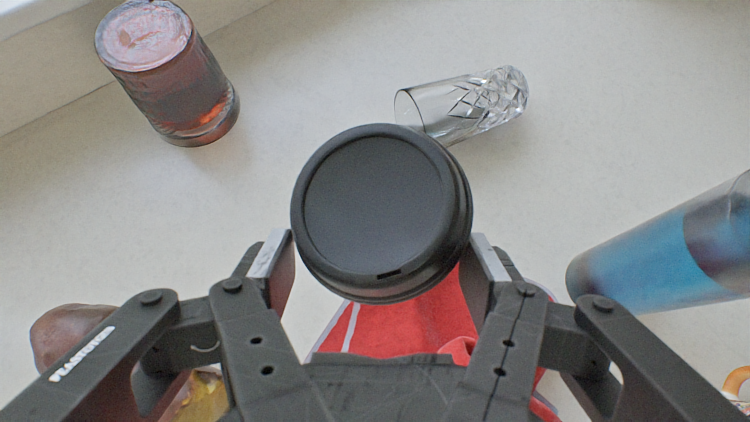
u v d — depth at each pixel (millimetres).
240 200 368
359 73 419
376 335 327
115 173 373
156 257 348
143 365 102
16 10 293
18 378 313
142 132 388
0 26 293
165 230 356
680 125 411
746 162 399
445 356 88
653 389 80
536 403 288
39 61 348
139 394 98
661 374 83
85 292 336
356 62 424
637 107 417
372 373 82
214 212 363
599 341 96
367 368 83
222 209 365
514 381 73
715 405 76
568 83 424
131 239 353
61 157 376
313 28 437
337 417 72
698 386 80
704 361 335
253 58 421
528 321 98
